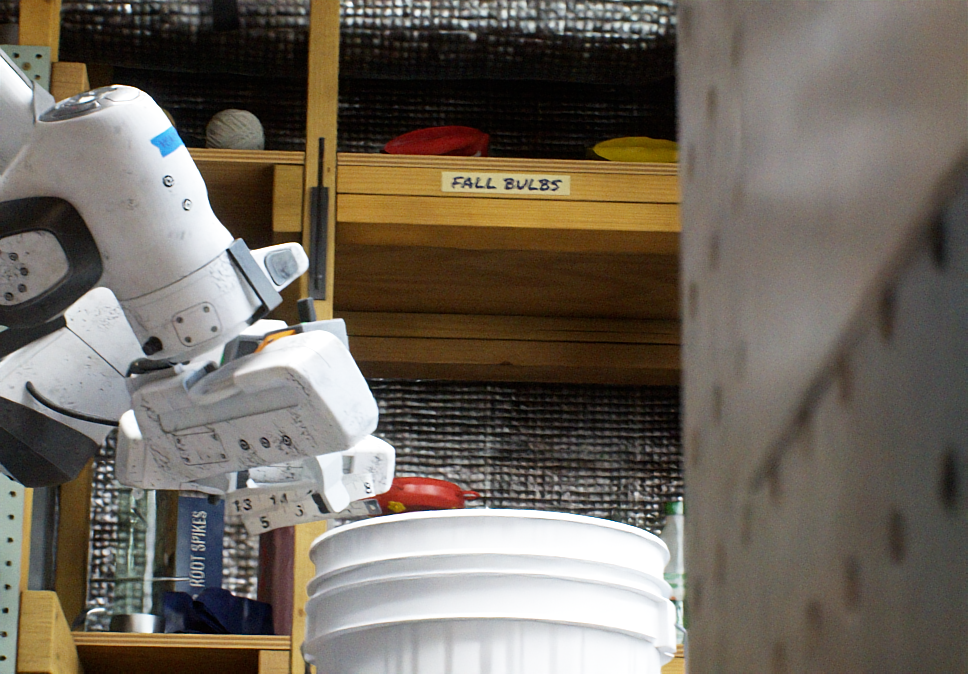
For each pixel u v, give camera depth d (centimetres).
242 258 187.2
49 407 208.3
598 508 425.6
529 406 429.9
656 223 348.9
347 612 227.0
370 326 404.3
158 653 332.9
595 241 352.5
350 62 377.8
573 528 224.8
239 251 187.2
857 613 32.6
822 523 35.0
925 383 29.4
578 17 373.9
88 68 407.8
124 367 210.9
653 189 350.2
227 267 186.5
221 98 441.1
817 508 35.3
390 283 393.0
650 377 409.7
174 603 343.7
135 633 329.0
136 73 441.3
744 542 41.2
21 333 211.3
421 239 352.3
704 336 45.8
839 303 23.2
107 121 182.6
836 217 23.5
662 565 235.5
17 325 188.2
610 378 410.4
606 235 350.4
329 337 186.0
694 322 47.1
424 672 221.0
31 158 185.0
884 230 21.5
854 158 22.8
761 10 27.8
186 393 191.5
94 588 416.7
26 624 297.9
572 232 349.4
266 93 442.0
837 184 23.5
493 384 430.2
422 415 428.1
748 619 40.5
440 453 426.5
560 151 442.7
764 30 27.6
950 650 27.9
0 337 211.6
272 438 188.5
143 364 194.9
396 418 427.6
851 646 32.9
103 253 185.1
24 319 187.2
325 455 188.6
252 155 348.1
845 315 22.9
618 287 394.0
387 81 444.2
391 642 222.9
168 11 373.1
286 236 347.5
